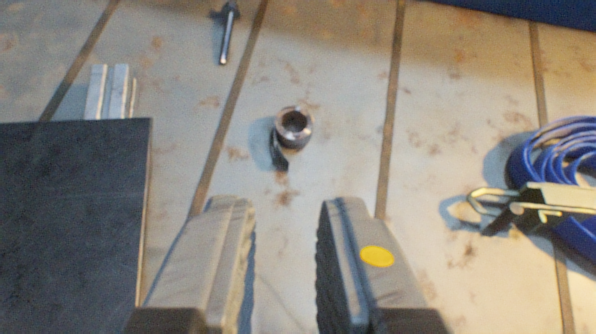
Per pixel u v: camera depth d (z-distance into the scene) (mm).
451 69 518
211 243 71
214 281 62
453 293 386
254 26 523
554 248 415
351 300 60
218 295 59
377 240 74
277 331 358
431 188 437
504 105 498
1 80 454
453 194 435
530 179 422
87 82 463
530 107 500
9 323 302
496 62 530
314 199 419
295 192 421
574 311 388
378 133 464
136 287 320
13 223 335
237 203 88
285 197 418
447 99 495
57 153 367
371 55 518
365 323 56
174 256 67
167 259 67
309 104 475
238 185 419
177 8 528
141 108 453
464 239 413
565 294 394
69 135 377
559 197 393
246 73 488
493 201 435
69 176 358
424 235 411
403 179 439
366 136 461
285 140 430
